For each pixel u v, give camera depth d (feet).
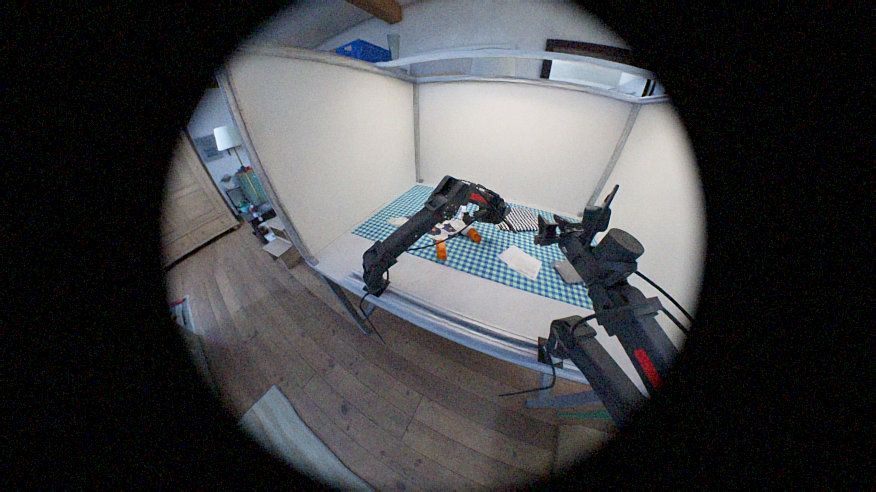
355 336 3.750
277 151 1.366
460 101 2.935
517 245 2.380
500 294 1.731
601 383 0.624
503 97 2.604
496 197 1.817
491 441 2.155
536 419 2.357
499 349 1.265
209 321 3.350
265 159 1.286
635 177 1.803
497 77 2.388
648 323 0.505
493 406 2.634
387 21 3.748
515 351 1.205
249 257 5.669
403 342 3.711
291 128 1.410
